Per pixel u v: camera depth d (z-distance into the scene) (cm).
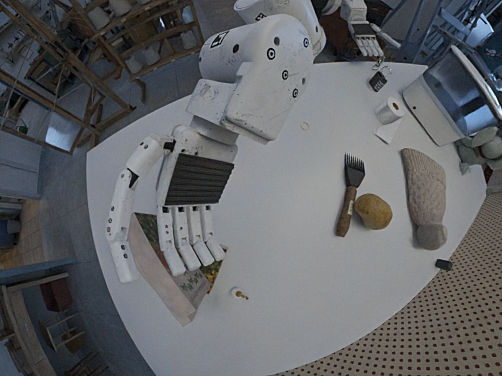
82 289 91.3
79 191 112.7
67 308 83.9
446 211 28.4
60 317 75.0
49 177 119.1
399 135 33.9
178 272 12.9
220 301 27.7
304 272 28.5
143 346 24.2
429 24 56.7
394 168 32.1
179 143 12.8
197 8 172.0
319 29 12.2
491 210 20.2
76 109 138.3
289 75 11.0
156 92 129.9
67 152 96.6
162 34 87.5
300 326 25.7
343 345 23.3
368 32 29.8
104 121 119.4
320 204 31.2
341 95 36.6
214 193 18.3
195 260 15.1
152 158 11.1
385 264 27.4
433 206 24.0
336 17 97.7
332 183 32.0
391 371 10.6
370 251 28.5
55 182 116.9
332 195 31.5
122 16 52.6
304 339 24.8
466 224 26.3
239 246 30.1
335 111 35.5
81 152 122.0
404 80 38.8
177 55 101.7
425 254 26.6
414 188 27.9
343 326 24.8
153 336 25.2
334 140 33.9
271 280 28.5
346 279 27.5
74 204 110.1
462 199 28.4
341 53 111.0
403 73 39.7
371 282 26.8
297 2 8.6
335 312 25.9
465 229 26.0
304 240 29.9
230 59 10.3
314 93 36.7
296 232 30.3
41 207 111.0
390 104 29.4
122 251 8.0
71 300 85.5
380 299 25.5
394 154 32.8
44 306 63.7
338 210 30.8
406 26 115.3
